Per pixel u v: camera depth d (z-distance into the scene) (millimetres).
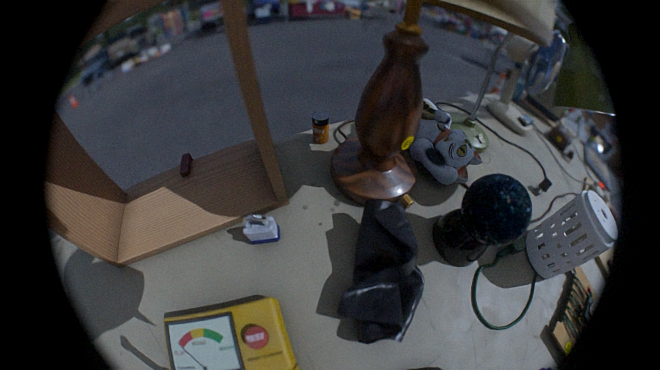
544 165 391
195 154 1387
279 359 141
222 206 264
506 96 498
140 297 175
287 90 2075
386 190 276
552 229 191
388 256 207
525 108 637
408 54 158
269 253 242
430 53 3858
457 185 327
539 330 152
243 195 278
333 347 175
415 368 156
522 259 231
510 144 433
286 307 201
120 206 233
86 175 160
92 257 186
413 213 288
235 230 259
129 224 227
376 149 242
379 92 194
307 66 2613
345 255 245
